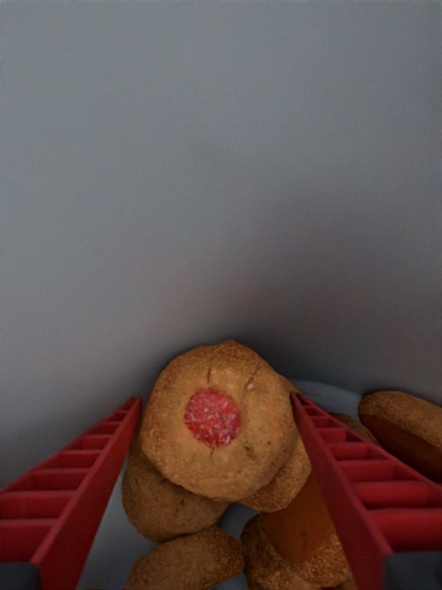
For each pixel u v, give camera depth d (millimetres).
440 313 142
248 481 134
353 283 137
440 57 67
